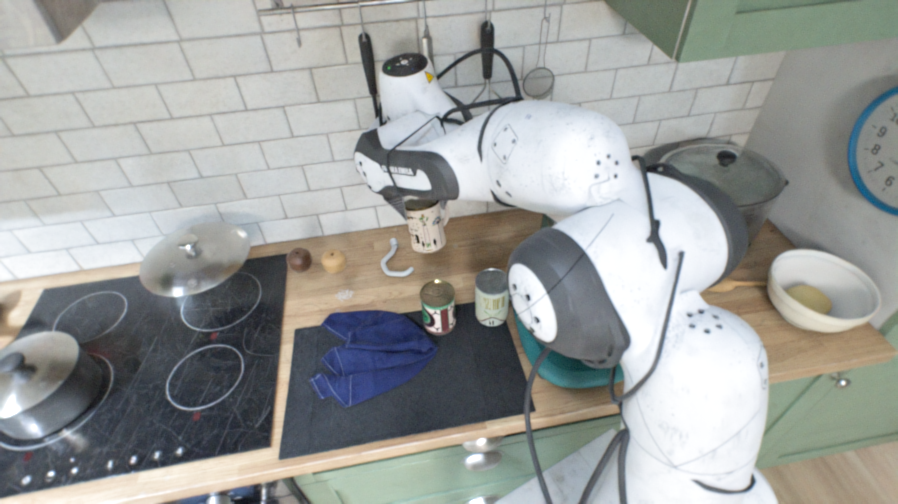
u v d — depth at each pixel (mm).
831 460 1754
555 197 422
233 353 1060
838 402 1309
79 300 1180
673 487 406
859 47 1013
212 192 1168
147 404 981
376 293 1176
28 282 1235
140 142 1052
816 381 1161
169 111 1018
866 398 1326
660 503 424
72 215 1144
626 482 455
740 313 1104
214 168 1125
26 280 1240
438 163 530
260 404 973
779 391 1182
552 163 409
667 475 402
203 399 985
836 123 1088
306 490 1065
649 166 455
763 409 369
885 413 1444
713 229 399
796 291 1083
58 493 871
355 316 1115
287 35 955
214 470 890
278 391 999
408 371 1004
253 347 1069
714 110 1271
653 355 373
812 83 1133
